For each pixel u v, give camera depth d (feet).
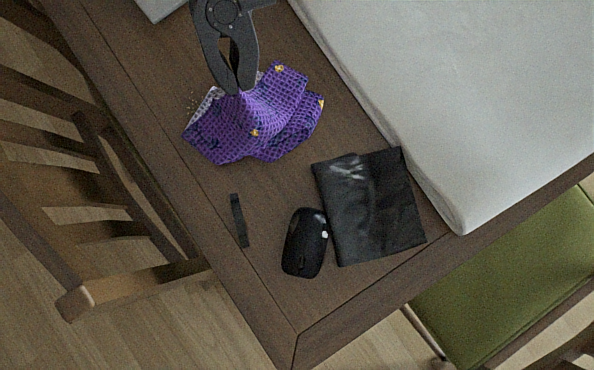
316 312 2.526
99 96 4.608
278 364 2.484
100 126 3.654
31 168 2.441
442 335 3.470
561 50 2.655
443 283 3.489
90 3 2.719
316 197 2.608
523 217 2.628
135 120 2.635
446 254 2.588
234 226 2.573
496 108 2.591
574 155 2.510
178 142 2.626
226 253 2.553
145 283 2.464
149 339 4.879
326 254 2.568
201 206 2.582
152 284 2.525
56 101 3.046
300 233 2.456
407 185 2.518
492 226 2.616
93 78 2.660
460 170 2.466
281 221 2.585
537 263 3.548
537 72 2.631
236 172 2.613
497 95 2.614
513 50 2.666
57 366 4.817
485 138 2.517
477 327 3.461
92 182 2.912
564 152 2.484
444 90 2.608
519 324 3.490
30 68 5.225
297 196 2.606
